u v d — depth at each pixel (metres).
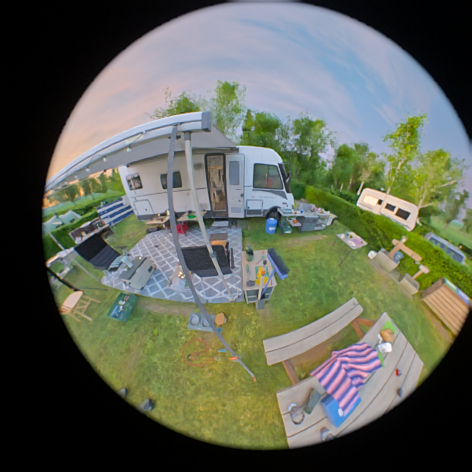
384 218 2.144
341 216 4.183
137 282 0.886
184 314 0.930
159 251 1.833
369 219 2.748
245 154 2.250
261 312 1.189
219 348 0.681
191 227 3.018
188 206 2.607
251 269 1.168
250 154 2.275
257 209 3.186
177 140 0.344
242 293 1.440
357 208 3.251
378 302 1.022
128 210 2.977
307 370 0.481
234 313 1.132
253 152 2.261
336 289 1.480
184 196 2.417
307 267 2.021
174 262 1.695
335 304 1.201
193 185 0.389
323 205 5.468
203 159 2.058
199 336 0.745
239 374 0.458
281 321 1.074
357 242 1.853
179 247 0.267
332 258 2.259
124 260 0.802
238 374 0.456
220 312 1.104
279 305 1.299
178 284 0.945
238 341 0.798
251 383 0.386
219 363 0.528
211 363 0.503
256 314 1.157
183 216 2.320
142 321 0.575
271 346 0.593
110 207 1.910
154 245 1.921
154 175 1.809
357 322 0.679
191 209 2.683
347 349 0.368
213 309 1.122
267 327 0.995
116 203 2.213
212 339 0.758
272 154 2.377
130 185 1.627
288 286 1.612
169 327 0.695
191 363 0.440
